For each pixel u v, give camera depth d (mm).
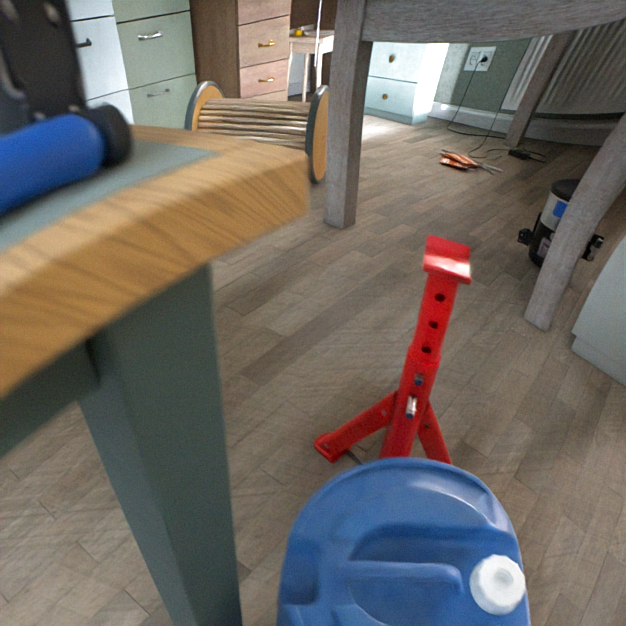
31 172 132
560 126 2246
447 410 1061
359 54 1034
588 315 1069
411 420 728
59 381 208
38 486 997
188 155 161
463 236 1551
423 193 1785
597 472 953
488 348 1181
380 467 524
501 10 847
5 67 128
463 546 498
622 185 862
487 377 1119
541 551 859
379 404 782
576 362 1162
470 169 2043
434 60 2280
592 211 914
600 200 893
